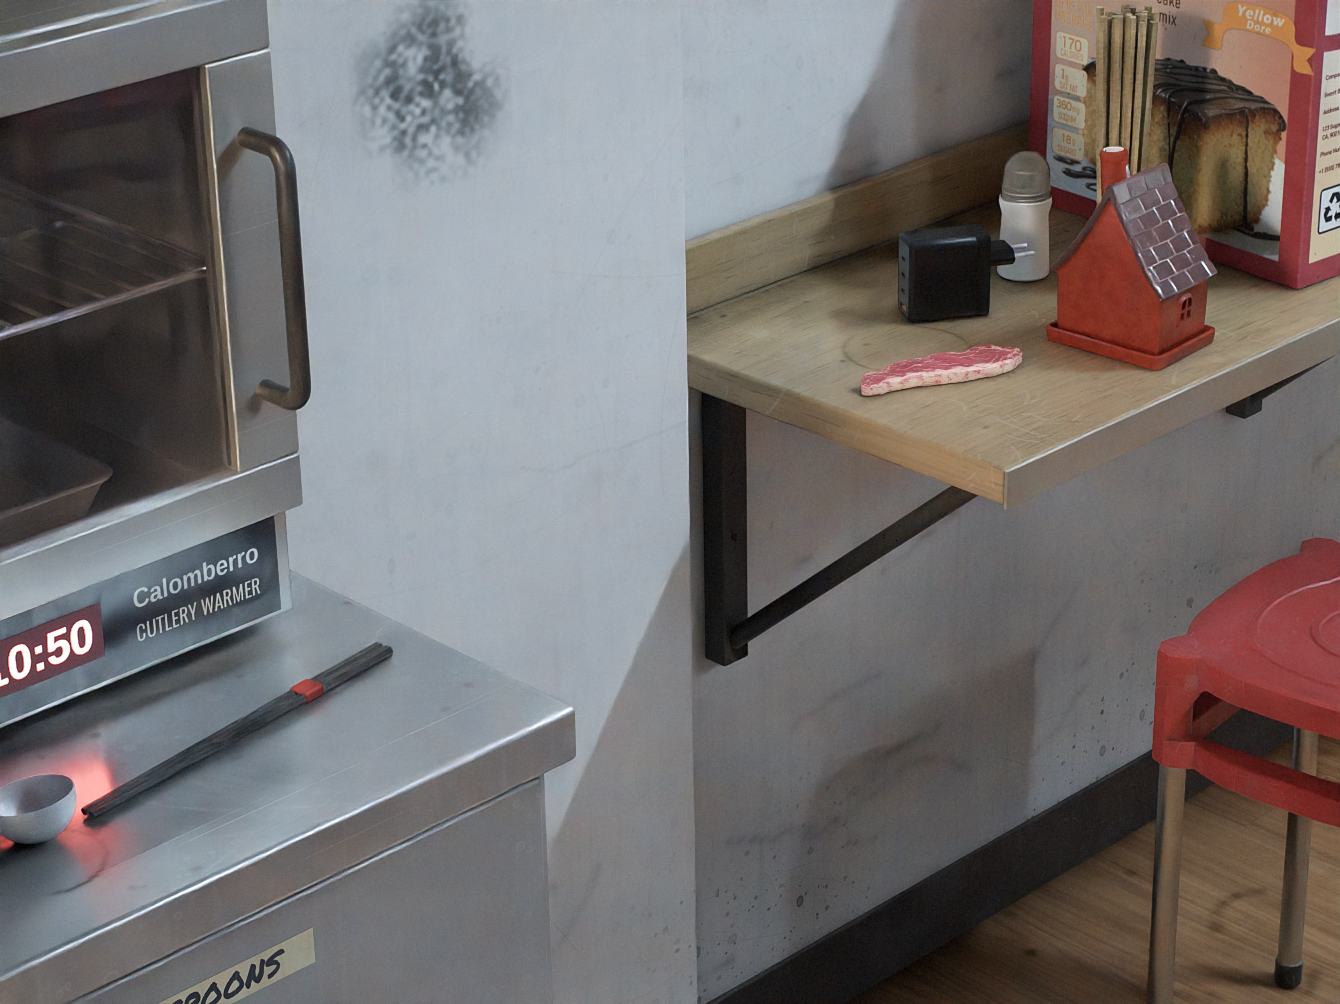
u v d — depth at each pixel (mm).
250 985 1684
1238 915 3155
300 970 1708
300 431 2126
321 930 1711
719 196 2577
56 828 1646
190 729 1773
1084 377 2433
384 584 2223
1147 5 2515
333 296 2111
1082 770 3214
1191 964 3076
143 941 1607
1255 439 3265
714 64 2527
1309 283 2603
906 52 2691
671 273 2340
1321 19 2504
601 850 2476
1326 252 2605
